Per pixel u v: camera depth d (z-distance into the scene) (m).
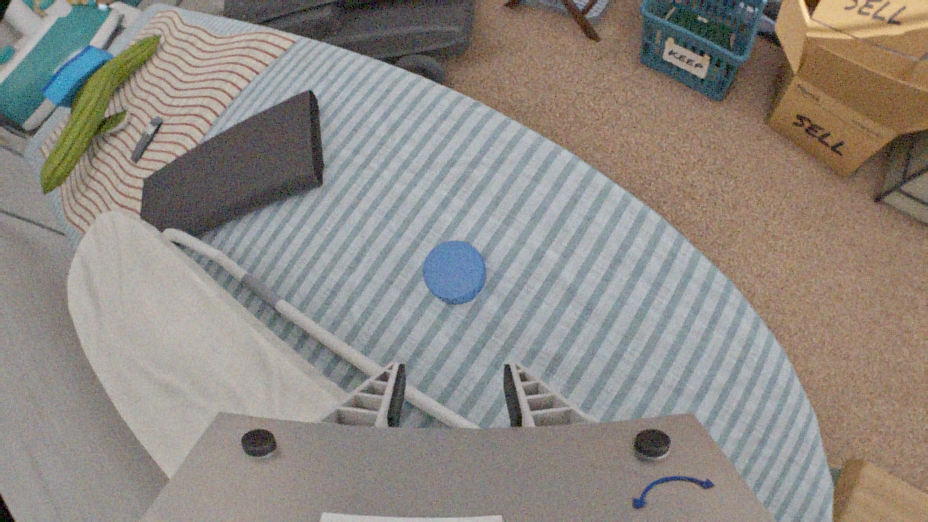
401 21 1.215
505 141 0.302
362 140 0.323
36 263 0.511
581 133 1.288
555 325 0.258
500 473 0.060
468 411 0.251
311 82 0.355
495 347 0.260
